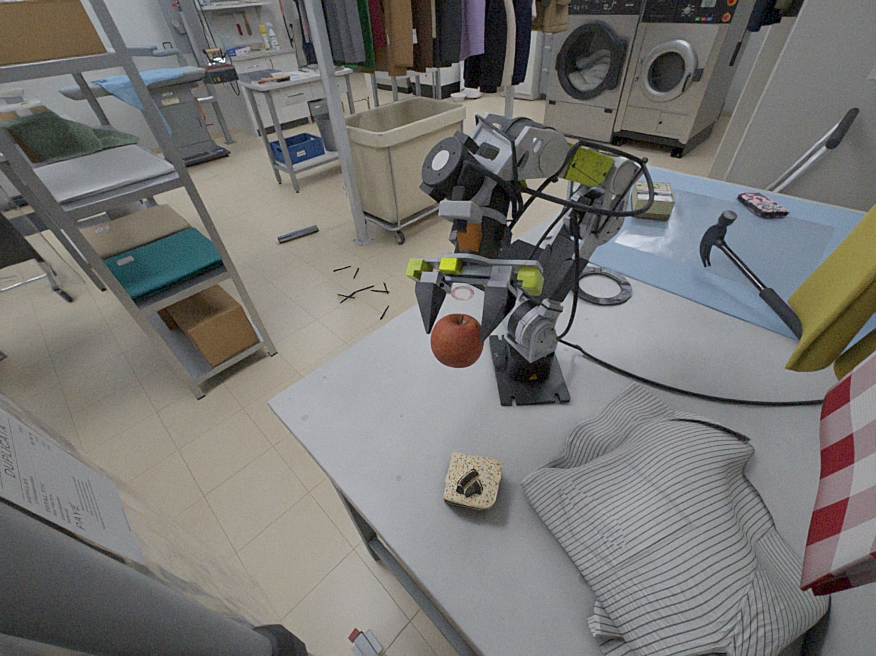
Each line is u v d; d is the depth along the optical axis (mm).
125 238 1884
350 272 2659
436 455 632
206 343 1804
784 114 1581
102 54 1149
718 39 3260
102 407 1882
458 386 736
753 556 436
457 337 419
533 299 629
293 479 1560
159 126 1315
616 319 856
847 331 429
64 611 115
